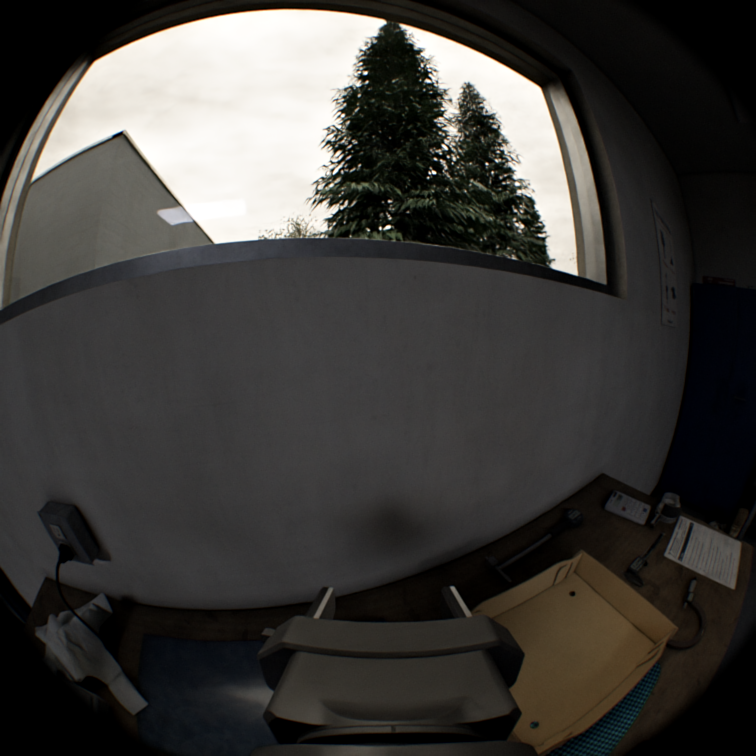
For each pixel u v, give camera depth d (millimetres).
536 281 460
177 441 290
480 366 441
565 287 497
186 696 121
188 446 297
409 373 395
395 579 476
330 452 374
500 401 474
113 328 230
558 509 634
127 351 245
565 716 104
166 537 294
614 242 631
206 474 311
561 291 493
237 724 110
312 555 394
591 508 600
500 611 357
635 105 636
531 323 471
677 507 409
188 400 289
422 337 392
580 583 372
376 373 377
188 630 265
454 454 457
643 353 755
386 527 436
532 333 476
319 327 337
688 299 1161
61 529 164
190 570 315
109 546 246
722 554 204
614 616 258
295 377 338
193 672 178
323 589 143
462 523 507
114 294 223
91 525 229
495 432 485
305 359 338
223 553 335
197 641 248
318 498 380
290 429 347
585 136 557
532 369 493
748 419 722
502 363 459
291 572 386
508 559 498
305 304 325
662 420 1097
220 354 297
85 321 207
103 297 215
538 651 254
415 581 470
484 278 414
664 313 837
